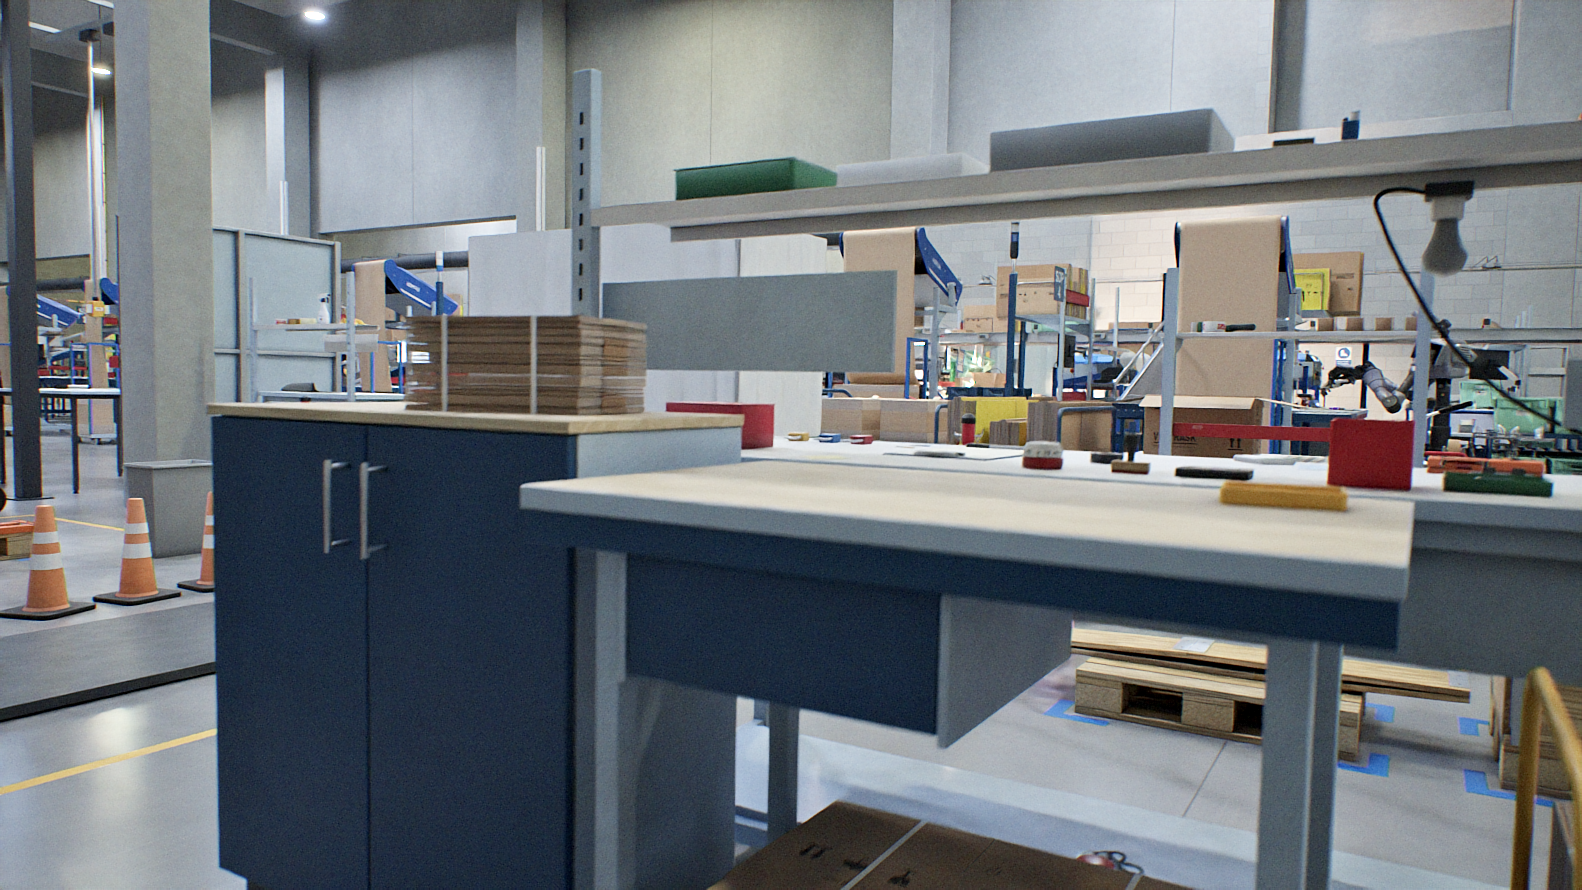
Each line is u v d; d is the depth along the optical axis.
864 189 1.796
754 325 1.997
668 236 4.382
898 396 8.379
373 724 1.775
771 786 1.805
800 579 1.200
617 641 1.392
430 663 1.695
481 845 1.653
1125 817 2.072
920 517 1.111
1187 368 7.436
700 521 1.226
